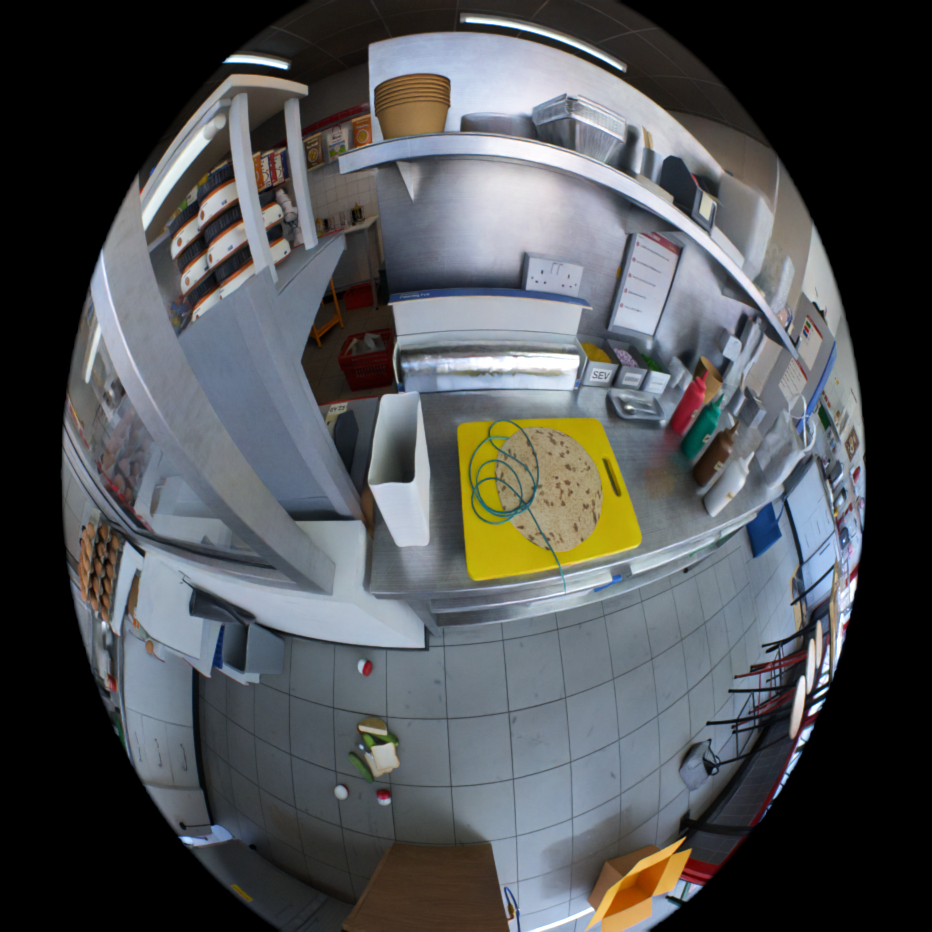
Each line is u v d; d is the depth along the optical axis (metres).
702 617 1.038
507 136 0.196
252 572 0.312
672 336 0.618
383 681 1.014
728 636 0.912
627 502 0.443
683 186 0.181
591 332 0.647
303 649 1.042
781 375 0.657
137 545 0.304
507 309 0.547
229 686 0.821
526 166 0.350
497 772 0.805
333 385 2.033
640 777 0.656
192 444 0.112
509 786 0.764
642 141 0.231
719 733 0.583
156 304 0.051
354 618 0.453
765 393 0.878
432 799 0.732
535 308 0.545
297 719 0.847
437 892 0.297
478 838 0.617
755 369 0.939
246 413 0.258
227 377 0.212
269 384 0.220
